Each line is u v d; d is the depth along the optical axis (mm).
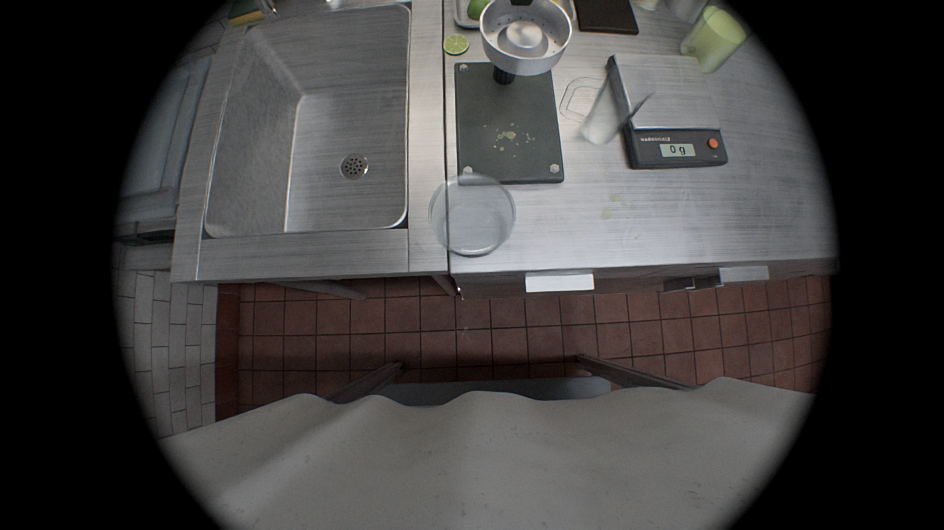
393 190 748
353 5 565
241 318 1344
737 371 1325
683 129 496
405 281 1380
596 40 554
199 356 1085
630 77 502
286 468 261
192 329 1063
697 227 495
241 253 481
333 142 768
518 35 327
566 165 510
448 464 274
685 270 603
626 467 275
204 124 520
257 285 1370
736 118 532
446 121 521
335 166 758
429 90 531
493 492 228
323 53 665
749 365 1329
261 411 425
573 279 589
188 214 491
